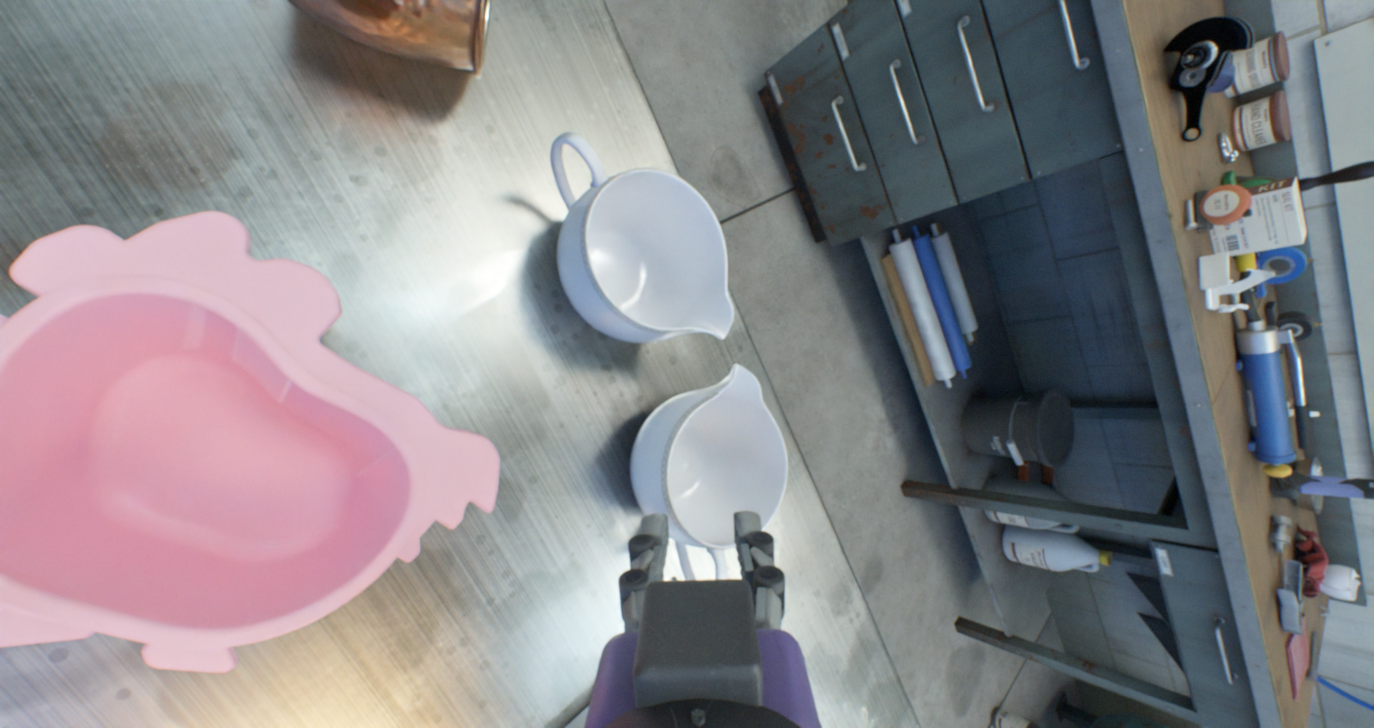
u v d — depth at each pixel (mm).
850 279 1791
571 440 316
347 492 244
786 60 1410
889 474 1860
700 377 370
